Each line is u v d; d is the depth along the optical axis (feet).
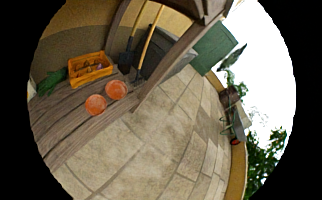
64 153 0.316
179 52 0.846
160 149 1.955
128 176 1.105
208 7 0.223
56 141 0.297
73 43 0.737
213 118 5.004
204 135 3.372
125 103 1.396
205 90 7.020
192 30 0.643
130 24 1.591
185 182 1.548
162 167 1.640
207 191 1.430
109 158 1.152
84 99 0.939
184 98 4.000
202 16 0.345
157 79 1.179
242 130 3.259
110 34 1.297
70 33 0.503
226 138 4.955
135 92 1.656
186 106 3.733
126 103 1.408
